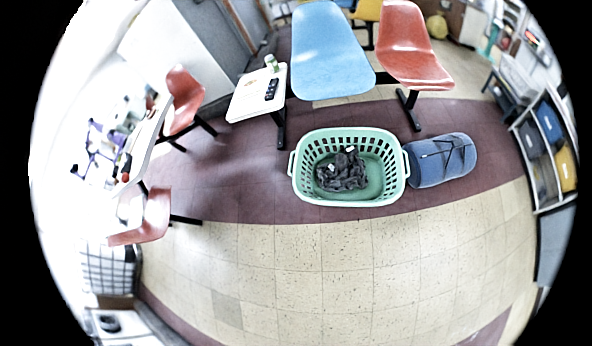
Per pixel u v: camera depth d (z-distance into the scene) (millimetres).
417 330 434
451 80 534
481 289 354
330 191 957
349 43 732
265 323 704
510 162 560
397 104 1089
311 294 749
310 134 876
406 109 1019
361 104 1173
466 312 326
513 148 566
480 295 333
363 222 851
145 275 1079
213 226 1095
